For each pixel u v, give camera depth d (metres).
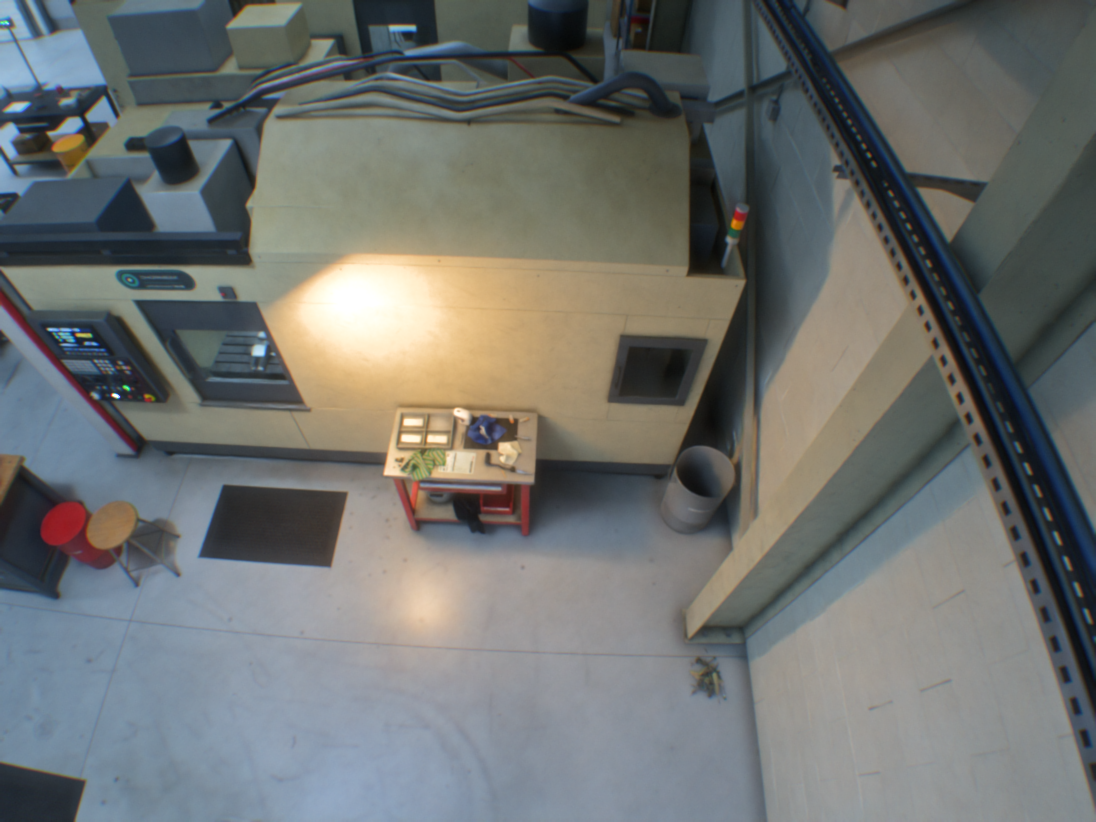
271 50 3.600
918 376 1.722
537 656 3.784
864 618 2.445
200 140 3.083
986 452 1.065
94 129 6.696
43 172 6.887
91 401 3.958
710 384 5.037
